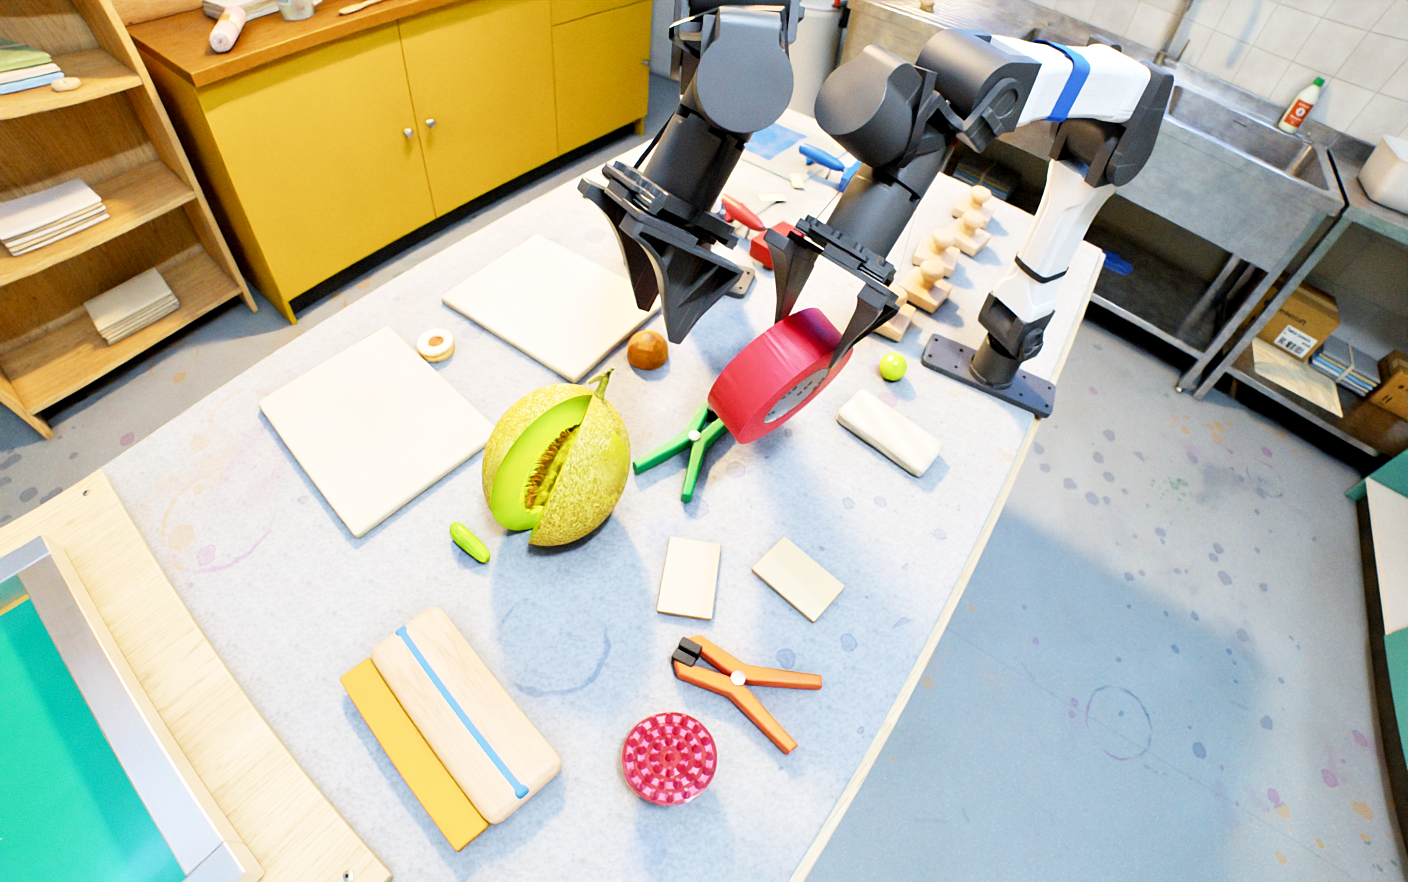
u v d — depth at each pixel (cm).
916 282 98.3
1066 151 62.1
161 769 40.9
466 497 67.5
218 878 37.1
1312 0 174.8
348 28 159.6
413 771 47.2
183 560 57.3
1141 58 216.9
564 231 101.4
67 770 42.0
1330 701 145.6
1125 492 190.6
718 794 50.8
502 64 216.3
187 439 67.1
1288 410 228.0
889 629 62.7
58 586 48.7
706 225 44.2
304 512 63.5
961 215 116.3
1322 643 157.7
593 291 90.4
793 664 59.4
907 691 59.7
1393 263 199.1
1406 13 164.5
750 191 115.4
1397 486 185.6
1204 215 185.8
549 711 53.9
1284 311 212.6
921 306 97.0
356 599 58.1
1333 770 133.1
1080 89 48.4
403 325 83.7
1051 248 67.6
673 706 55.6
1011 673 148.2
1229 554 177.5
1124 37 216.9
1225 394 229.4
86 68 138.6
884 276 45.5
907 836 121.5
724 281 47.4
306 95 162.9
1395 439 194.0
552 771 48.7
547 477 63.9
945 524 71.9
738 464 74.6
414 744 48.7
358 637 55.7
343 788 46.6
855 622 62.9
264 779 44.8
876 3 211.3
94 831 39.8
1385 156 161.4
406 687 51.1
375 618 57.2
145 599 52.7
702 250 44.2
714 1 38.8
